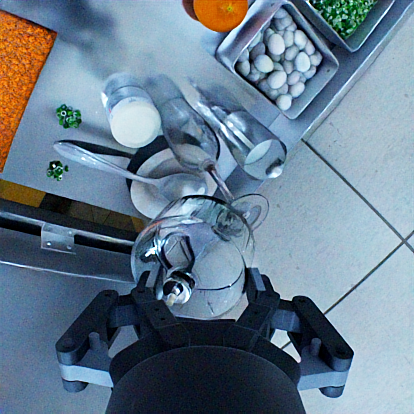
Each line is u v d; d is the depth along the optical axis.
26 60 0.321
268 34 0.391
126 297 0.188
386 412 0.322
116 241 0.606
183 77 0.425
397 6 0.410
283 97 0.444
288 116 0.478
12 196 0.919
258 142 0.429
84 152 0.424
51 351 0.374
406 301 0.345
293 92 0.467
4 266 0.419
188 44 0.396
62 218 0.546
